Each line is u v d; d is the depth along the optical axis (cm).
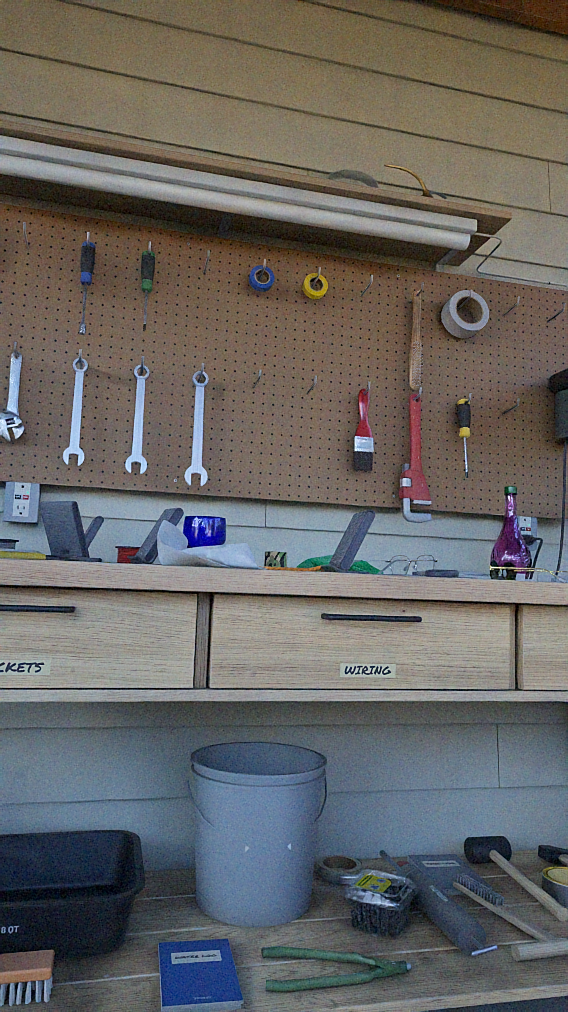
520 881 154.6
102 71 181.2
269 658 111.6
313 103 193.6
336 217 166.6
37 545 165.2
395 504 181.4
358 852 175.5
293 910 136.5
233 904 134.1
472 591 115.5
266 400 175.9
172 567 104.2
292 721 174.8
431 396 187.0
